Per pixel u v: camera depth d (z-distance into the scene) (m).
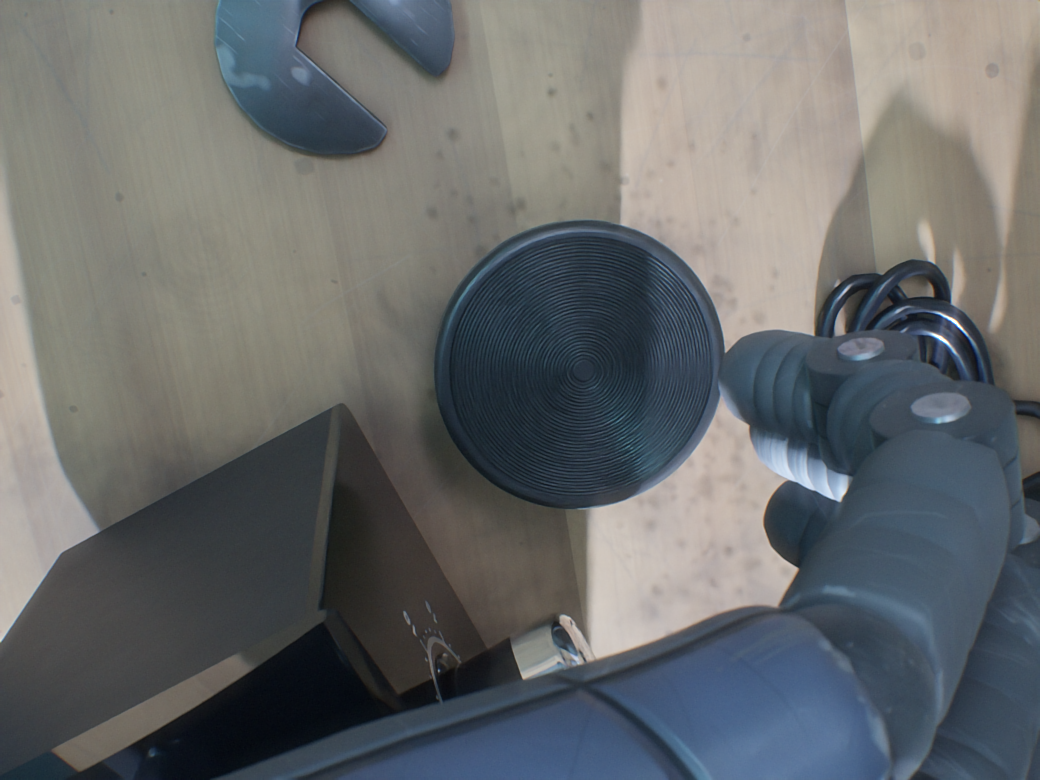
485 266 0.235
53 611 0.237
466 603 0.308
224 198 0.280
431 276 0.289
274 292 0.286
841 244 0.298
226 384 0.289
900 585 0.094
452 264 0.289
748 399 0.148
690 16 0.282
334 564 0.189
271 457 0.267
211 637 0.178
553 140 0.285
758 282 0.298
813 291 0.300
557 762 0.078
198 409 0.290
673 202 0.291
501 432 0.243
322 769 0.078
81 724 0.170
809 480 0.168
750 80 0.286
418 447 0.298
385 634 0.199
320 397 0.292
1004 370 0.310
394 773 0.077
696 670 0.084
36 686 0.197
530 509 0.304
